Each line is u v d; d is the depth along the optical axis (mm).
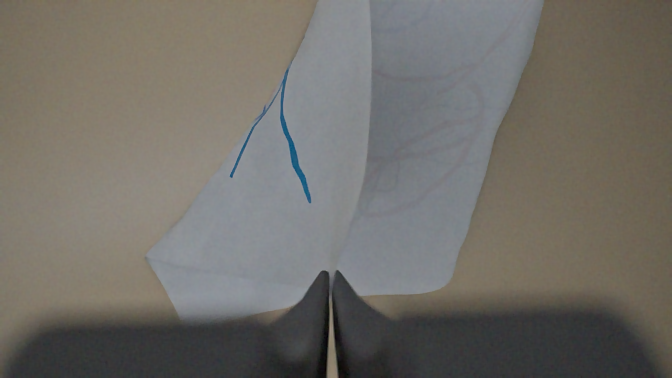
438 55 184
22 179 221
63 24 200
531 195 225
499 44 176
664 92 210
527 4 171
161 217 228
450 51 182
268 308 243
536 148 218
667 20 200
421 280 216
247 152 176
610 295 243
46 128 214
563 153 219
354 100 132
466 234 211
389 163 206
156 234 231
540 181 223
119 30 201
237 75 207
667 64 206
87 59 204
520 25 174
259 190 171
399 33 187
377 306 244
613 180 223
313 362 68
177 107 211
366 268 227
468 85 184
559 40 203
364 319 87
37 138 215
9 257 234
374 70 196
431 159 197
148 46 203
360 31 129
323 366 99
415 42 186
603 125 215
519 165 221
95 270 237
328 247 146
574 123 214
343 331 82
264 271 165
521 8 171
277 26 200
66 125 213
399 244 215
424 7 179
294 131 161
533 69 207
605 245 234
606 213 229
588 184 224
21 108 211
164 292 241
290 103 162
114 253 234
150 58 204
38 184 222
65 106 211
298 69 162
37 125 213
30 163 219
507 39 175
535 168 221
